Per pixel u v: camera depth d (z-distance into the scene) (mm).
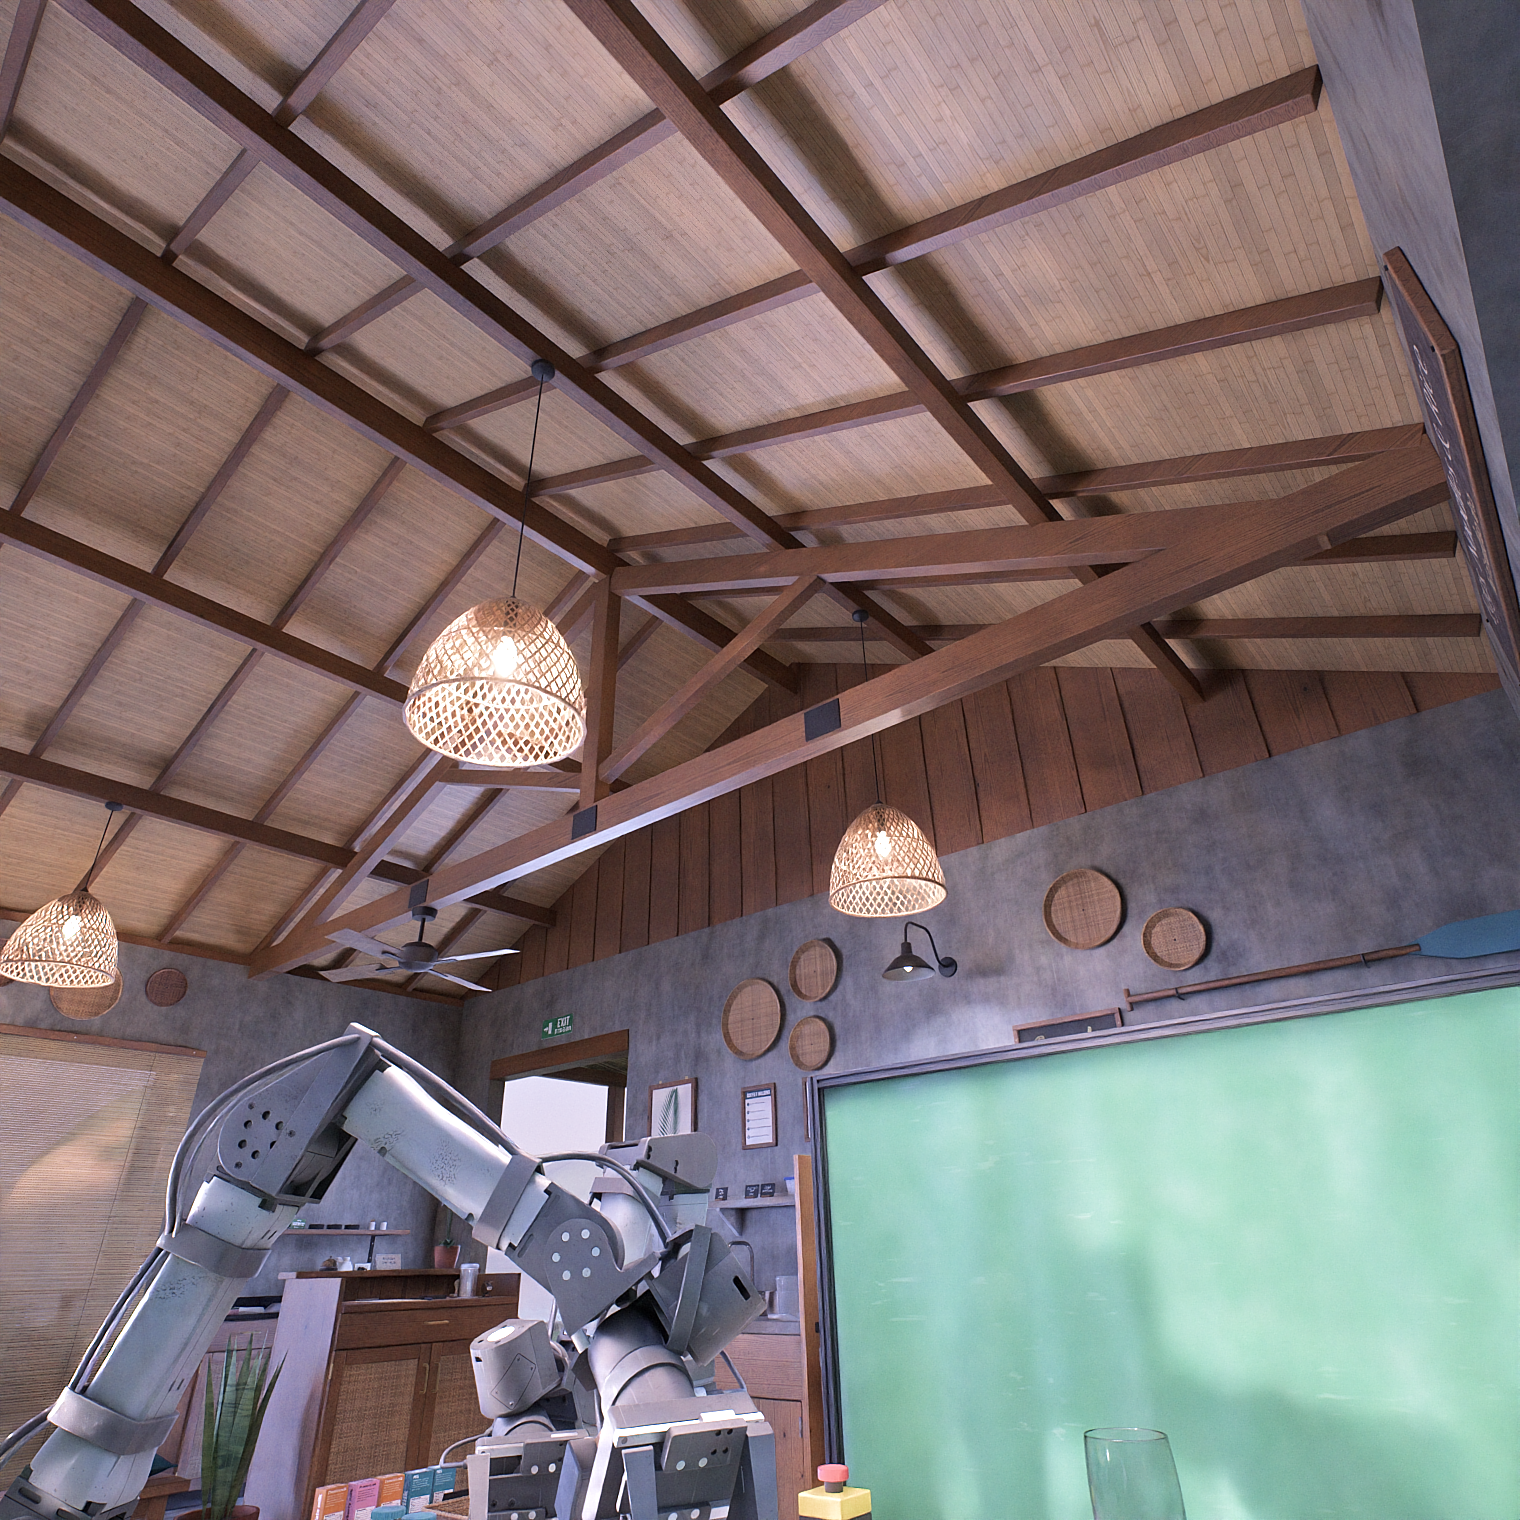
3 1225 5239
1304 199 2171
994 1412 1215
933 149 2350
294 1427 3843
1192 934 4315
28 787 5372
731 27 2204
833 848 5922
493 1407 881
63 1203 5468
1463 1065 1049
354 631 5447
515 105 2634
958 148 2325
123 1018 6057
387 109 2802
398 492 5005
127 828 5684
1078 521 3397
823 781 6189
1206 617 4236
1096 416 3139
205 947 6648
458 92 2653
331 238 3529
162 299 3851
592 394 3687
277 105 2932
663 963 6553
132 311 4010
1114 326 2729
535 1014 7282
